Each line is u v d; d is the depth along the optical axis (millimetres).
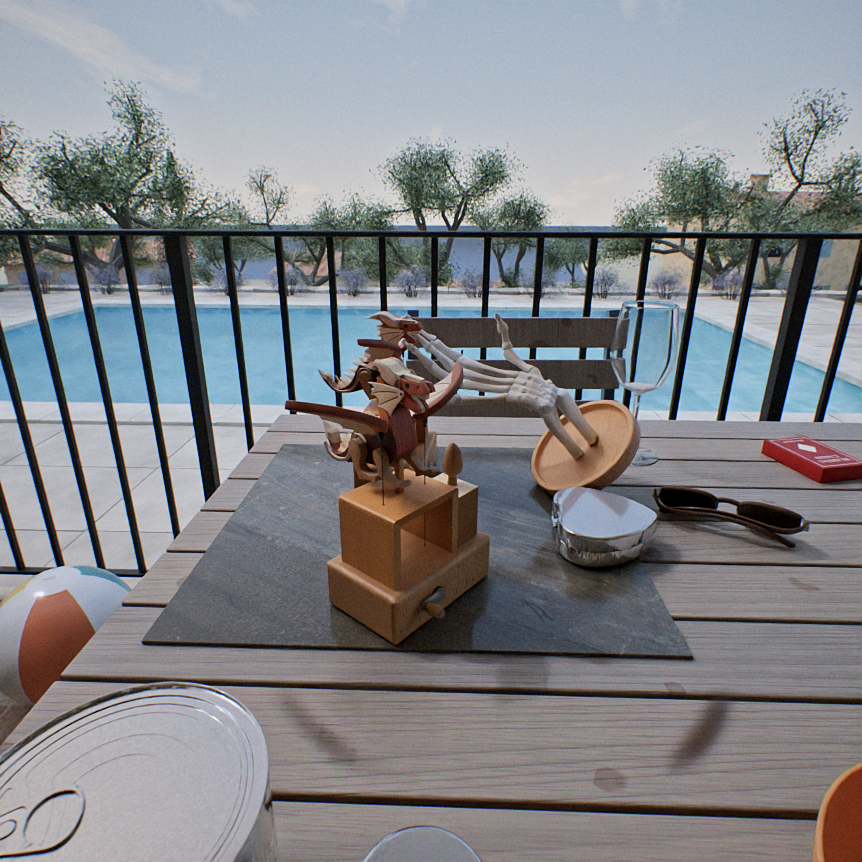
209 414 1349
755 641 419
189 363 1282
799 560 517
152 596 466
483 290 1211
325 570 494
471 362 636
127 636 422
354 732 344
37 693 1142
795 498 630
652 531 513
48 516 1449
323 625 429
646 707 363
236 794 197
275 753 331
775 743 338
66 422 1353
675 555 524
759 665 397
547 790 310
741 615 446
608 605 452
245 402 1320
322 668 393
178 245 1191
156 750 213
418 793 308
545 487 616
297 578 483
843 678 386
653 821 295
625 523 506
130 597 464
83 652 406
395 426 399
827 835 232
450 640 414
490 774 319
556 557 514
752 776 318
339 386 618
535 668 393
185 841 182
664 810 304
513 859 277
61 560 1500
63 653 1141
